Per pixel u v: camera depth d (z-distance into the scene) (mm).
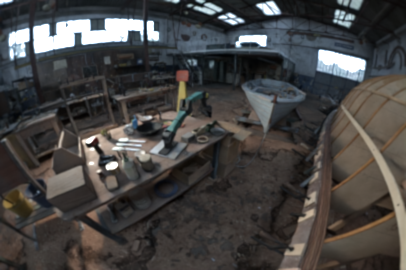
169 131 1028
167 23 7160
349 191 541
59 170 664
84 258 568
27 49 2515
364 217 760
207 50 7065
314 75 8150
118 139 1152
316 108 4939
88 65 3363
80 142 954
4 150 358
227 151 1462
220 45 6586
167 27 7324
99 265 558
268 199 1340
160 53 7968
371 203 444
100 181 691
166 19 6949
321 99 7142
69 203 454
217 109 4146
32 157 1327
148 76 4685
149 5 5327
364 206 462
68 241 658
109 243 785
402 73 1771
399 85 453
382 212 672
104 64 3753
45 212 655
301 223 571
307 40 7224
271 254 750
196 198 1397
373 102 725
